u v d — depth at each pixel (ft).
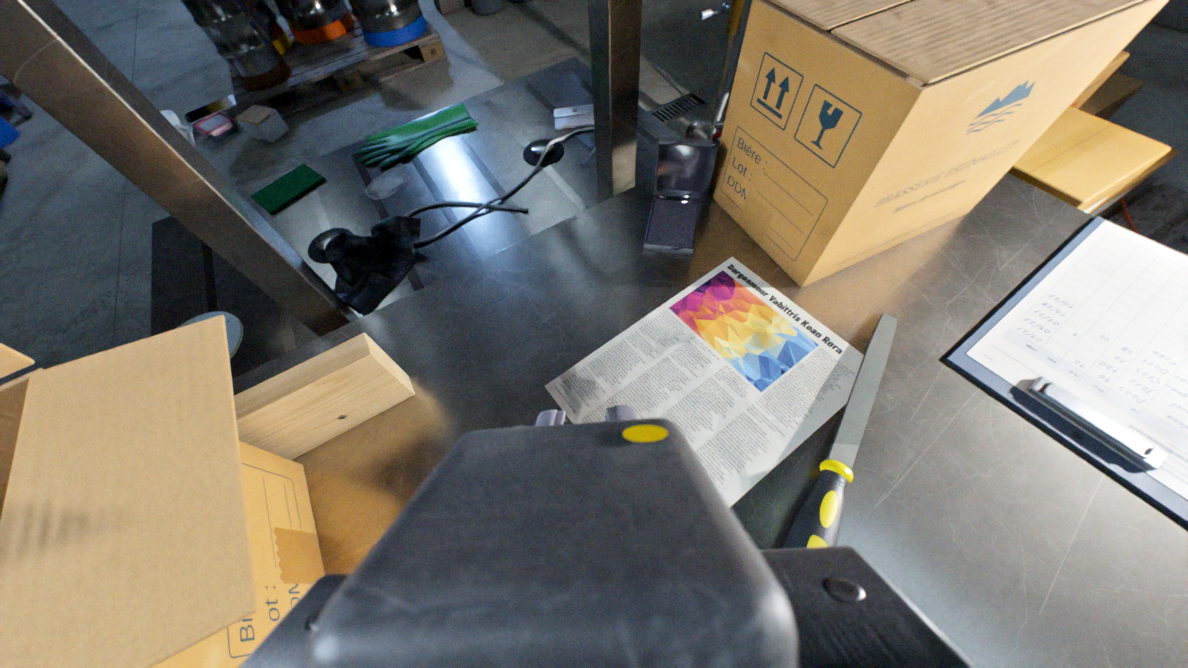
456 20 9.440
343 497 1.385
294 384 1.252
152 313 2.729
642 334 1.603
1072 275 1.545
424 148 3.415
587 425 0.184
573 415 1.457
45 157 7.979
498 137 3.395
